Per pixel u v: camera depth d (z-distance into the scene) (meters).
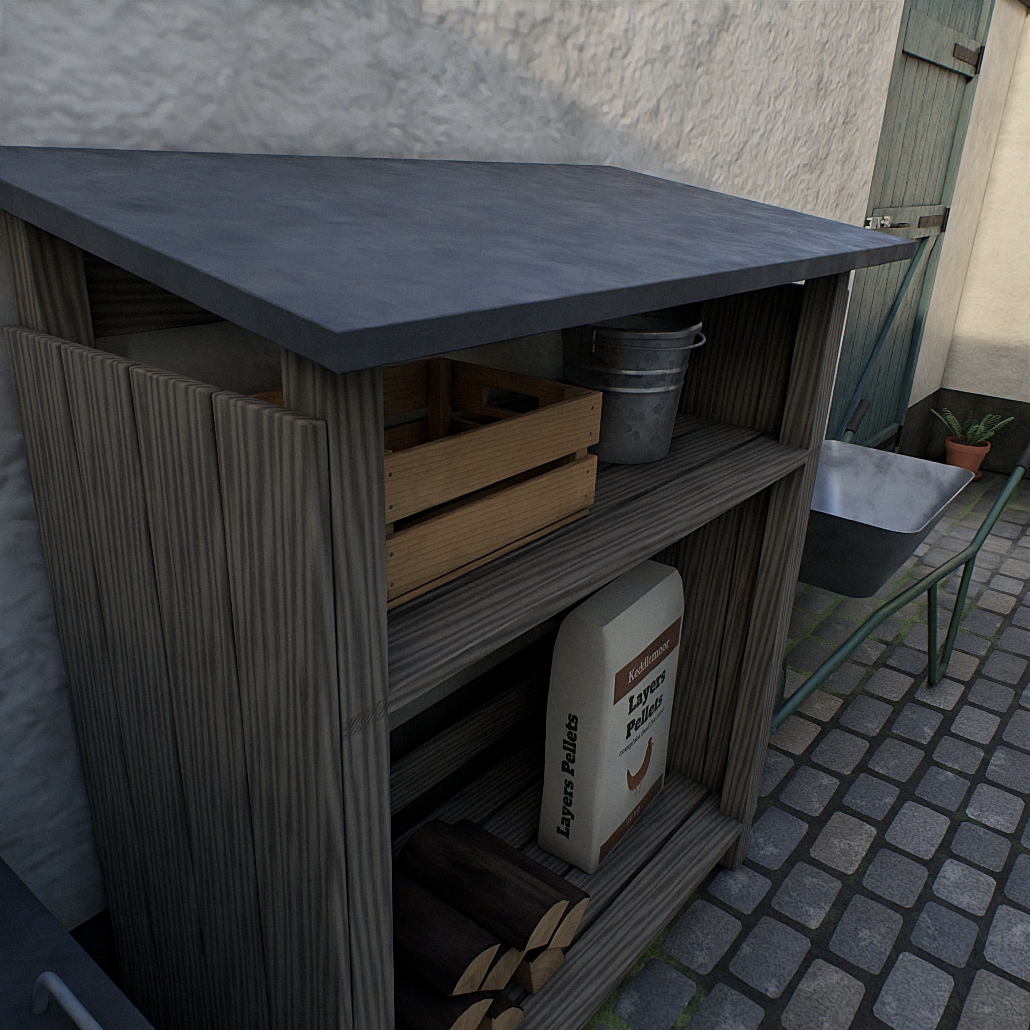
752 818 1.683
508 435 0.891
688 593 1.637
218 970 0.929
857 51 2.294
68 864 1.074
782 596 1.460
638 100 1.583
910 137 2.874
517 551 0.971
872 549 1.865
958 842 1.788
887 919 1.598
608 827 1.505
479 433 0.853
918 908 1.629
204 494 0.678
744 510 1.516
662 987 1.447
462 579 0.903
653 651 1.482
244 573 0.672
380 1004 0.821
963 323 3.960
